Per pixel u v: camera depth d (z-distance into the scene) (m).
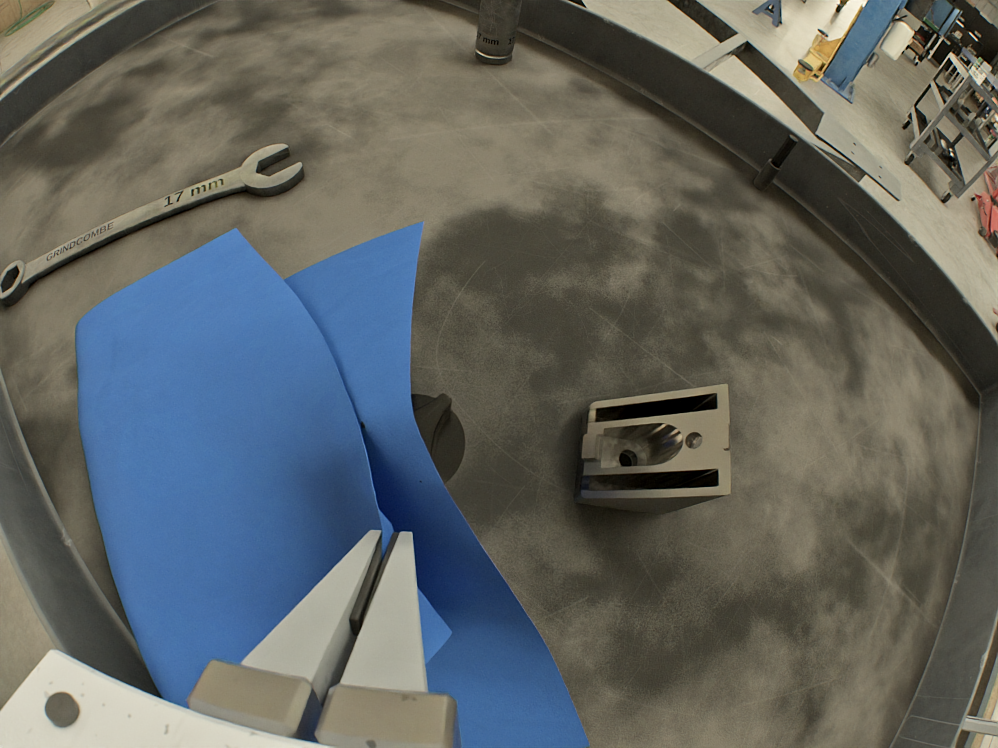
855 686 0.150
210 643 0.115
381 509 0.124
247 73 0.276
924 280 0.242
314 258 0.212
